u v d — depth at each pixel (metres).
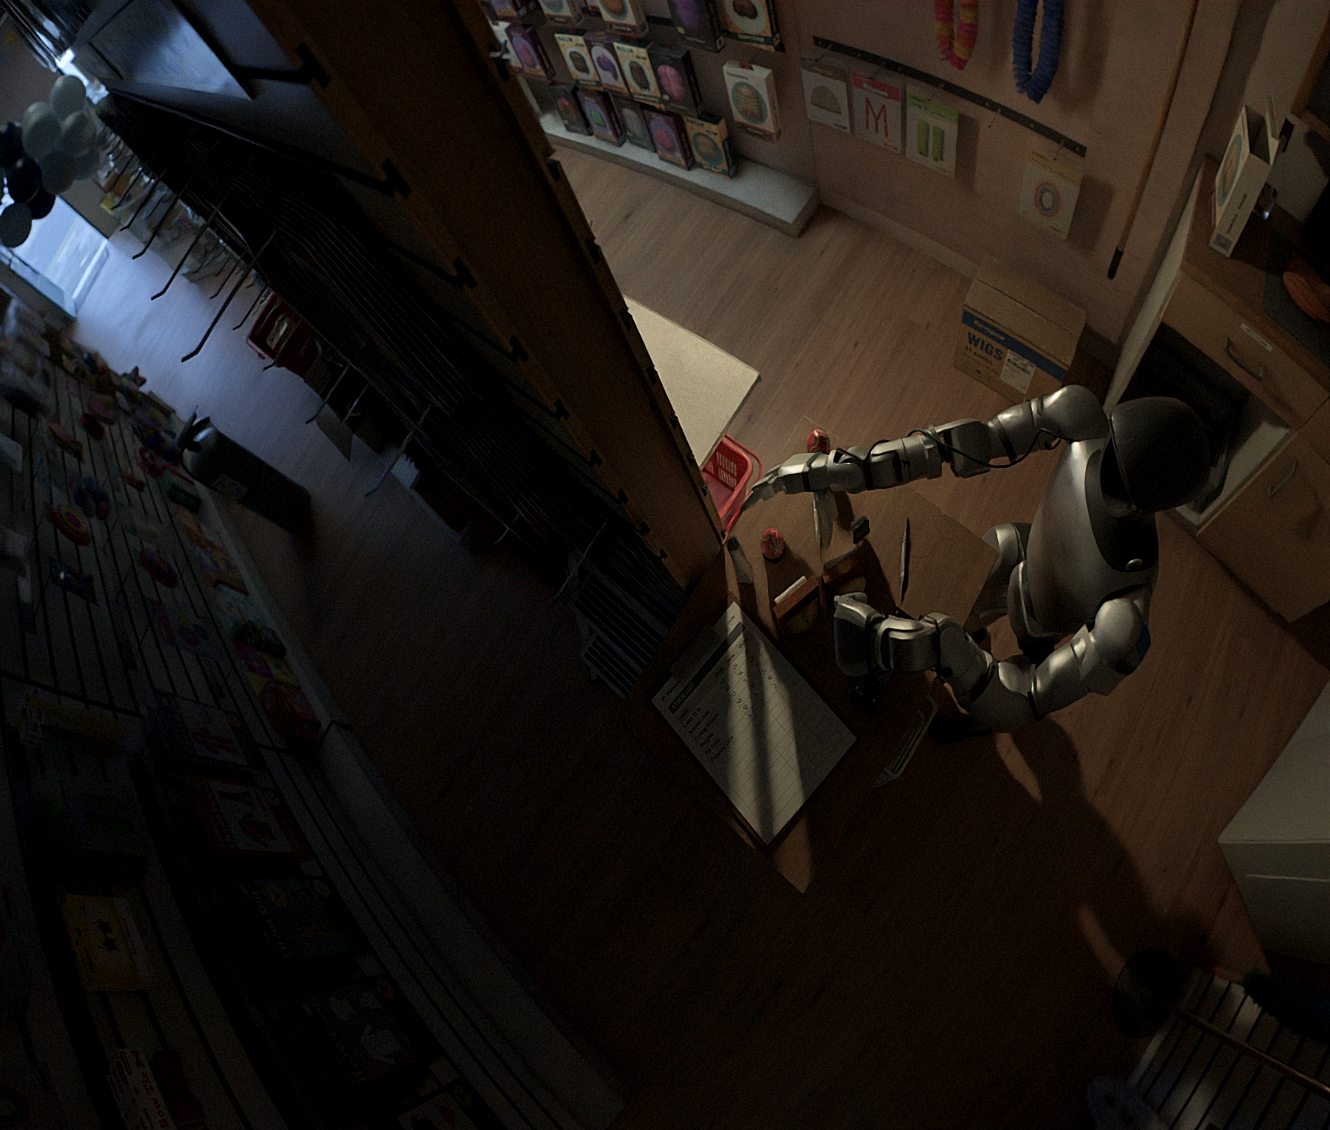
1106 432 0.710
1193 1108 0.843
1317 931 0.800
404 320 0.619
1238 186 0.747
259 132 0.507
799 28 1.638
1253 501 1.144
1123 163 1.169
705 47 1.776
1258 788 1.223
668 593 1.439
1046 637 0.990
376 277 0.564
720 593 1.122
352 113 0.338
